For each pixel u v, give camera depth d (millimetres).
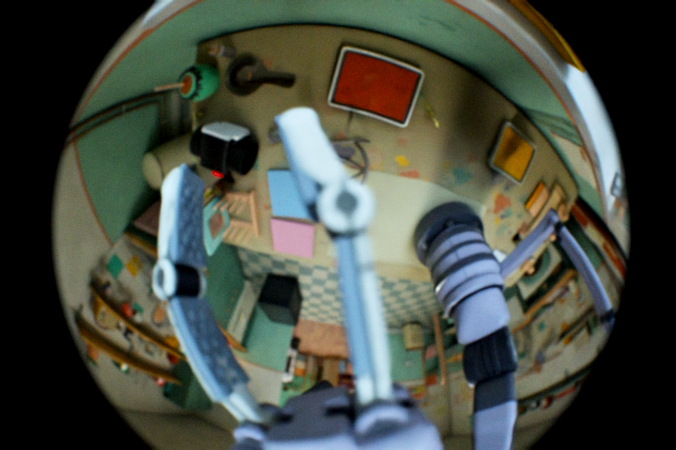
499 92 214
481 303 229
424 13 93
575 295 469
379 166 361
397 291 2162
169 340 927
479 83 209
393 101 264
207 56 195
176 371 977
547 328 818
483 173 331
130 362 373
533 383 589
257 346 2259
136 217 767
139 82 206
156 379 578
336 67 242
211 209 366
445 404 1714
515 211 375
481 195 367
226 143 267
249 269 2149
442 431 1270
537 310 875
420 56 207
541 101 112
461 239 323
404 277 579
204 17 79
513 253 243
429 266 394
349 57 219
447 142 307
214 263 1373
